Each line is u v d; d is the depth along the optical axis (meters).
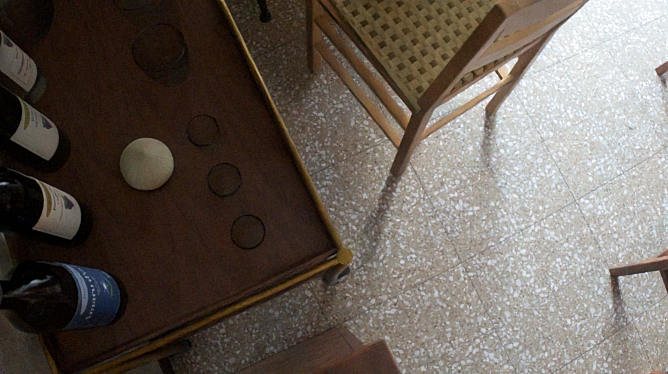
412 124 1.061
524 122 1.455
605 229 1.391
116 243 0.692
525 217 1.396
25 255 0.680
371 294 1.349
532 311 1.342
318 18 1.176
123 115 0.731
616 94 1.480
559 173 1.424
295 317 1.335
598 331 1.330
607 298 1.349
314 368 0.612
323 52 1.299
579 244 1.381
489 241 1.381
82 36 0.758
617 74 1.495
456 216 1.395
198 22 0.763
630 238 1.386
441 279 1.359
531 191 1.412
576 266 1.368
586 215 1.399
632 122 1.462
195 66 0.748
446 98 0.993
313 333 1.327
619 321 1.335
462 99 1.466
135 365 0.873
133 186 0.671
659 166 1.433
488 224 1.391
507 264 1.368
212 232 0.697
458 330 1.331
